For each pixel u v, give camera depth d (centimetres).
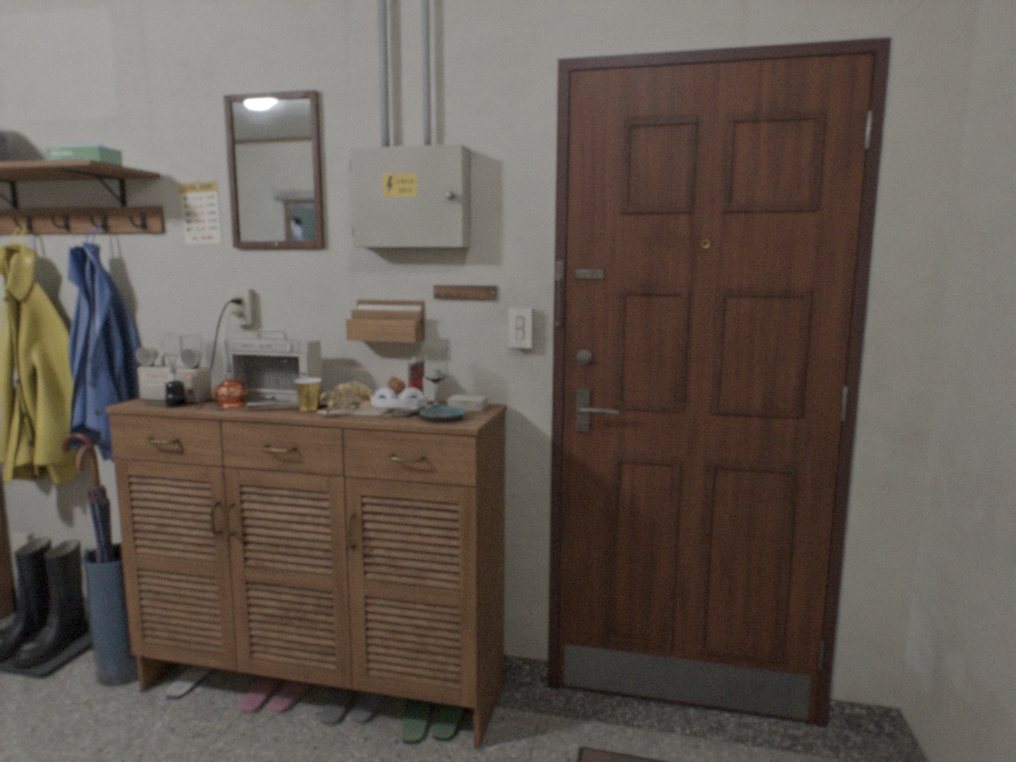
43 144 241.0
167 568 212.8
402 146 202.0
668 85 191.2
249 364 222.4
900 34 176.7
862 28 178.4
